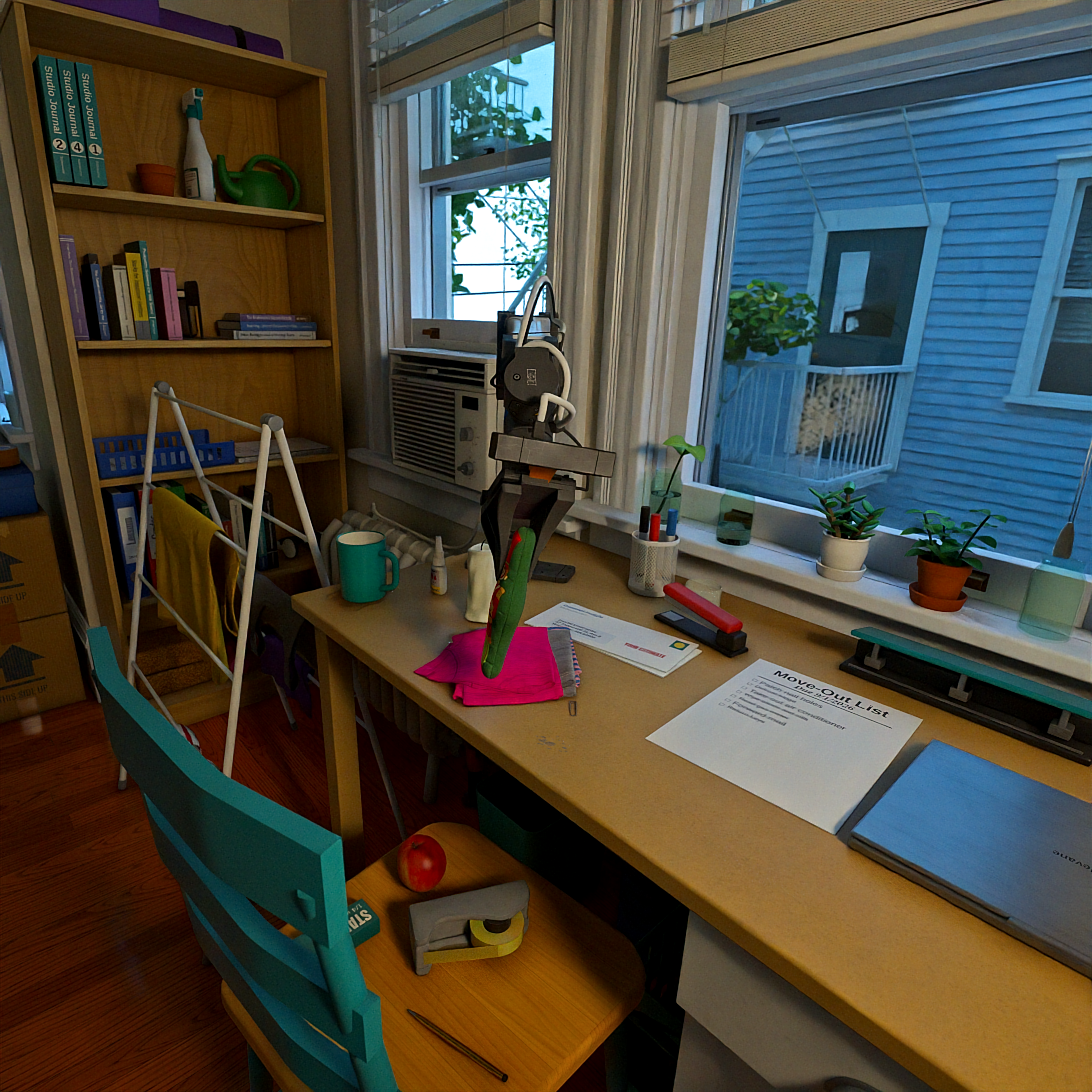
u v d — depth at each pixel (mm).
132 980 1243
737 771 715
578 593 1170
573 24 1216
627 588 1199
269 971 476
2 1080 1063
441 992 775
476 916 812
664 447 1317
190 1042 1140
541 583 1208
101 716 2049
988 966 500
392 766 1878
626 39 1138
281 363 2201
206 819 425
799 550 1152
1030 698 803
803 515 1145
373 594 1097
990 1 757
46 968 1255
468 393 1527
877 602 964
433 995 771
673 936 1183
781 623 1079
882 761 738
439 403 1634
